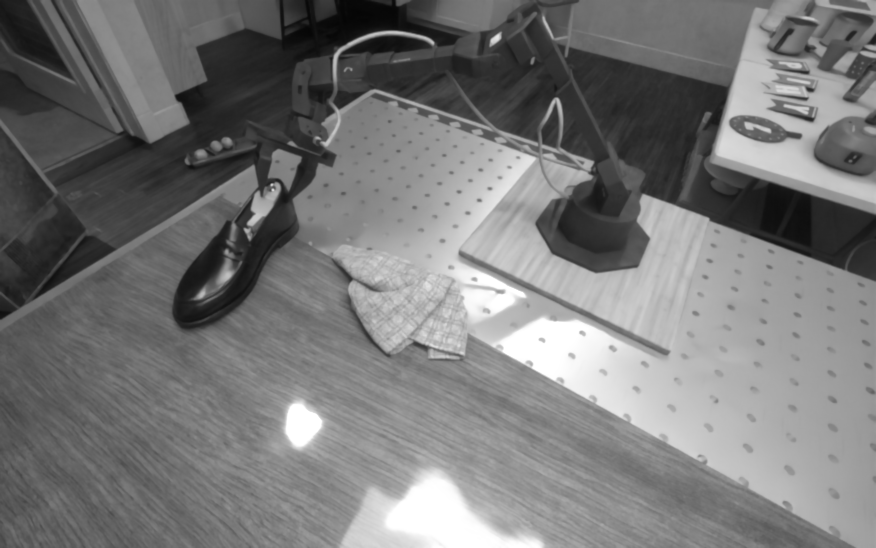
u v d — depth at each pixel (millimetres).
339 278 732
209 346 633
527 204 866
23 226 1659
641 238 797
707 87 3349
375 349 640
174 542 467
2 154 1563
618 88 3275
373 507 498
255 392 587
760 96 1597
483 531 486
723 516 506
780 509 513
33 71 2643
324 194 886
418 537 479
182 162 2409
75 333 639
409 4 3881
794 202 1568
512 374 621
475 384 608
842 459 558
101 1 2051
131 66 2283
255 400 579
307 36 3735
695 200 1941
